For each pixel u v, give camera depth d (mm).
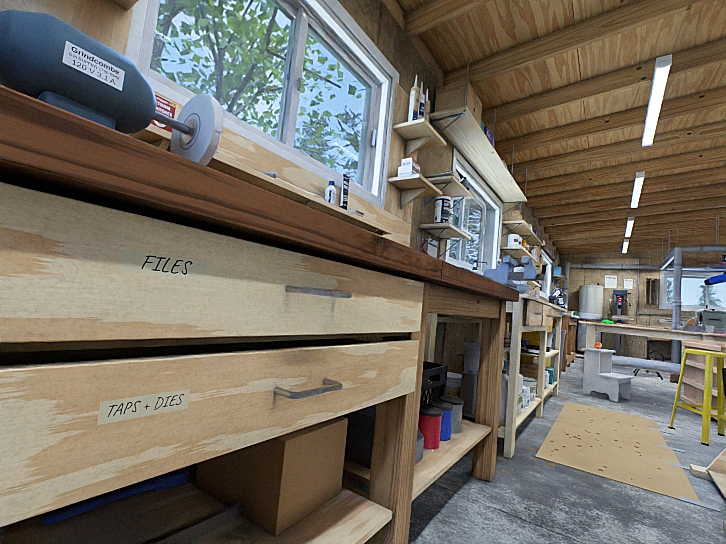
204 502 854
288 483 783
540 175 4312
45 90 469
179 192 369
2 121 260
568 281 7985
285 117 1448
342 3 1580
